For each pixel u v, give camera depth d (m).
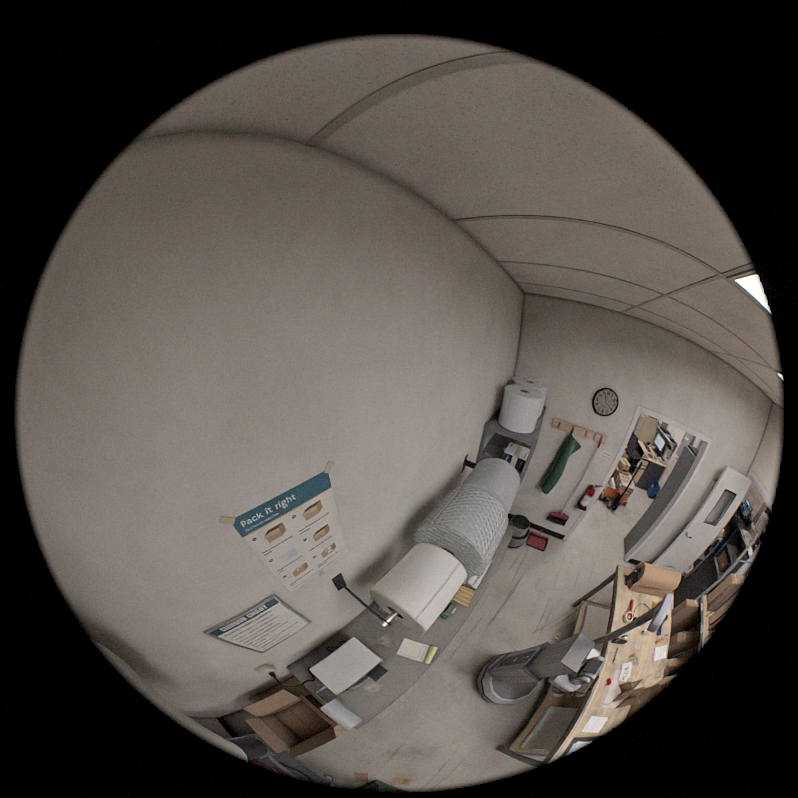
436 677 0.930
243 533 0.368
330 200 0.293
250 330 0.299
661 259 0.232
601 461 1.746
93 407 0.095
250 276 0.261
